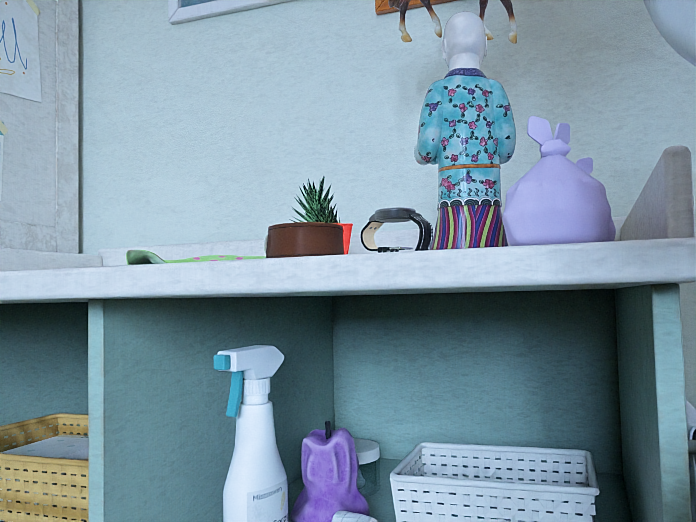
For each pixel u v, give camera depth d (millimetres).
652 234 536
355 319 1142
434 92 572
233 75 1289
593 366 1001
